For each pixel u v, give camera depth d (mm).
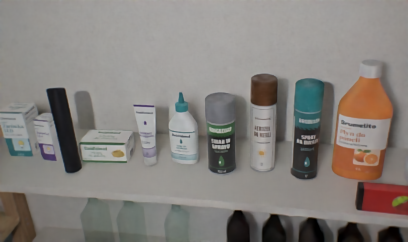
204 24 939
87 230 1299
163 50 986
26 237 1295
